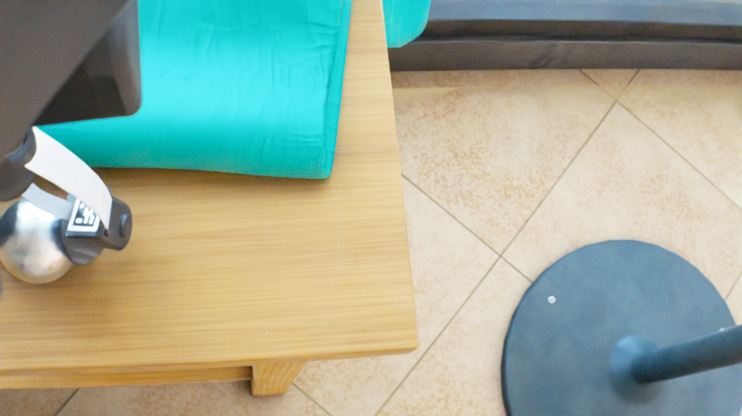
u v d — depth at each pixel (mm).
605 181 1324
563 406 1191
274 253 448
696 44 1305
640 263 1271
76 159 299
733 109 1397
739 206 1347
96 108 162
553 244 1283
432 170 1289
